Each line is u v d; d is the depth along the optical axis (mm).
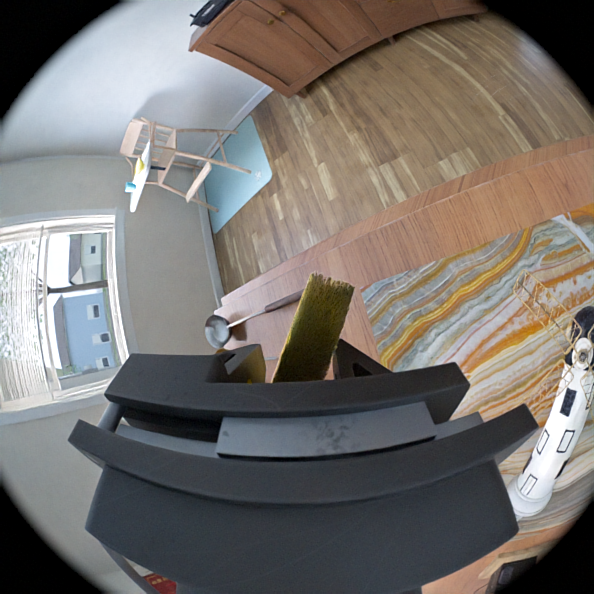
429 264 218
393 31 480
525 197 134
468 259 190
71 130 649
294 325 89
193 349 1488
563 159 81
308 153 1137
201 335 1568
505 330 169
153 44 445
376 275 262
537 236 133
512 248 155
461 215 188
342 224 1081
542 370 137
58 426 596
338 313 91
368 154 927
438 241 210
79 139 783
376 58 720
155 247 1436
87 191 1012
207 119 1335
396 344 253
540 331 141
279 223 1339
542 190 117
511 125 444
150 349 1248
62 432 603
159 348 1299
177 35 465
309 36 553
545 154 109
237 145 1523
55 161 728
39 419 501
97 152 1031
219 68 880
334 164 1051
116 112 809
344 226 1076
